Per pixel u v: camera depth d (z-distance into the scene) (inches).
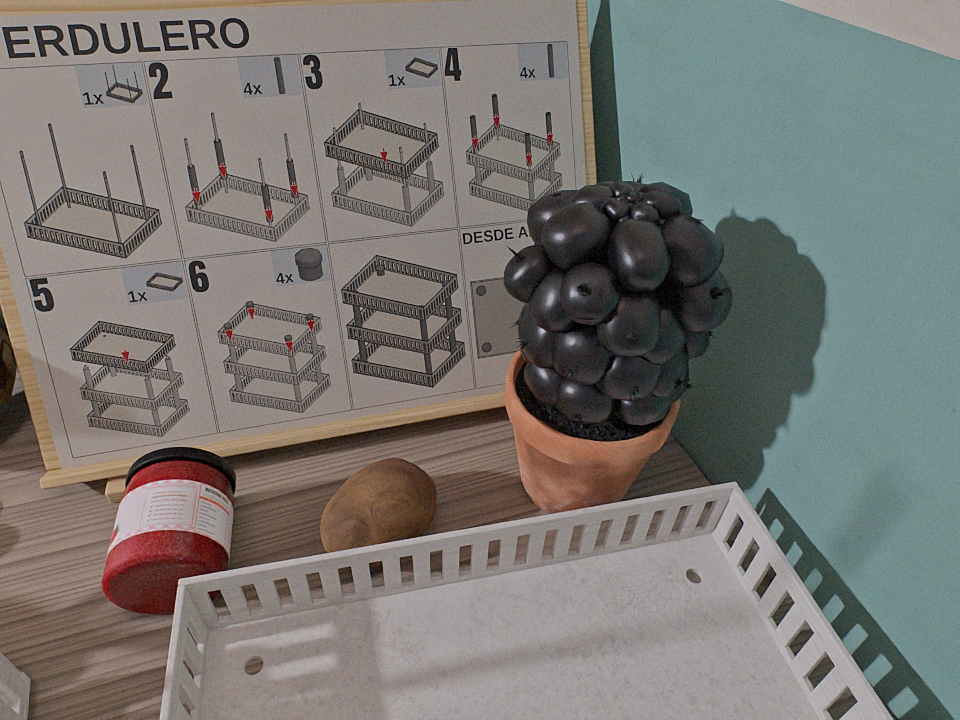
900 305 11.71
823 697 13.15
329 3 16.46
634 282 11.49
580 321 12.06
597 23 19.31
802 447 14.75
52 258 16.01
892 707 13.74
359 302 18.17
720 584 15.68
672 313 12.47
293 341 17.93
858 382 12.92
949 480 11.47
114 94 15.64
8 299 15.97
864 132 11.70
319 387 18.37
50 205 15.77
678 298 12.34
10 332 16.13
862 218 12.10
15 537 16.27
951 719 12.40
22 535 16.32
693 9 15.29
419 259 18.36
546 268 12.65
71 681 13.65
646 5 16.93
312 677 13.72
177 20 15.66
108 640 14.35
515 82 18.04
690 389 18.51
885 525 12.99
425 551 14.33
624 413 13.82
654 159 17.96
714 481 18.29
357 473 16.10
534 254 12.73
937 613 12.24
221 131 16.40
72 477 16.69
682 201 12.75
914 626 12.80
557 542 15.34
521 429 15.13
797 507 15.30
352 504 15.03
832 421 13.76
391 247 18.09
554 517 14.66
